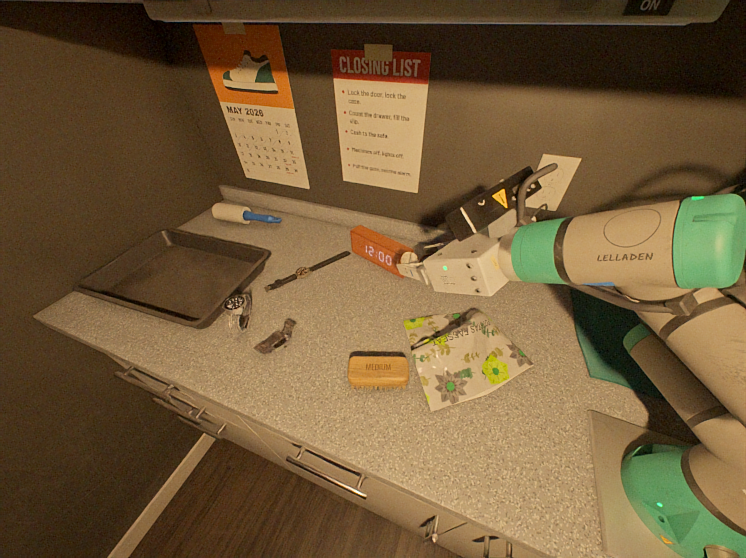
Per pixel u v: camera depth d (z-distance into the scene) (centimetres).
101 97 62.6
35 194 57.1
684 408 31.5
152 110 72.3
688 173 50.7
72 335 58.0
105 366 77.5
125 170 70.2
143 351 54.6
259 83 67.8
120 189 70.3
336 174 77.7
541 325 58.9
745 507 26.9
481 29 48.0
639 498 35.4
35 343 62.9
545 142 55.4
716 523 29.6
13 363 60.4
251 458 121.1
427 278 36.5
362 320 60.0
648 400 47.5
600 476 38.9
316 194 85.0
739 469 27.0
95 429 79.2
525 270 27.1
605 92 47.6
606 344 55.2
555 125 53.0
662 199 54.7
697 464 31.0
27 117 53.6
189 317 60.2
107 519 89.4
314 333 57.6
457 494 38.3
